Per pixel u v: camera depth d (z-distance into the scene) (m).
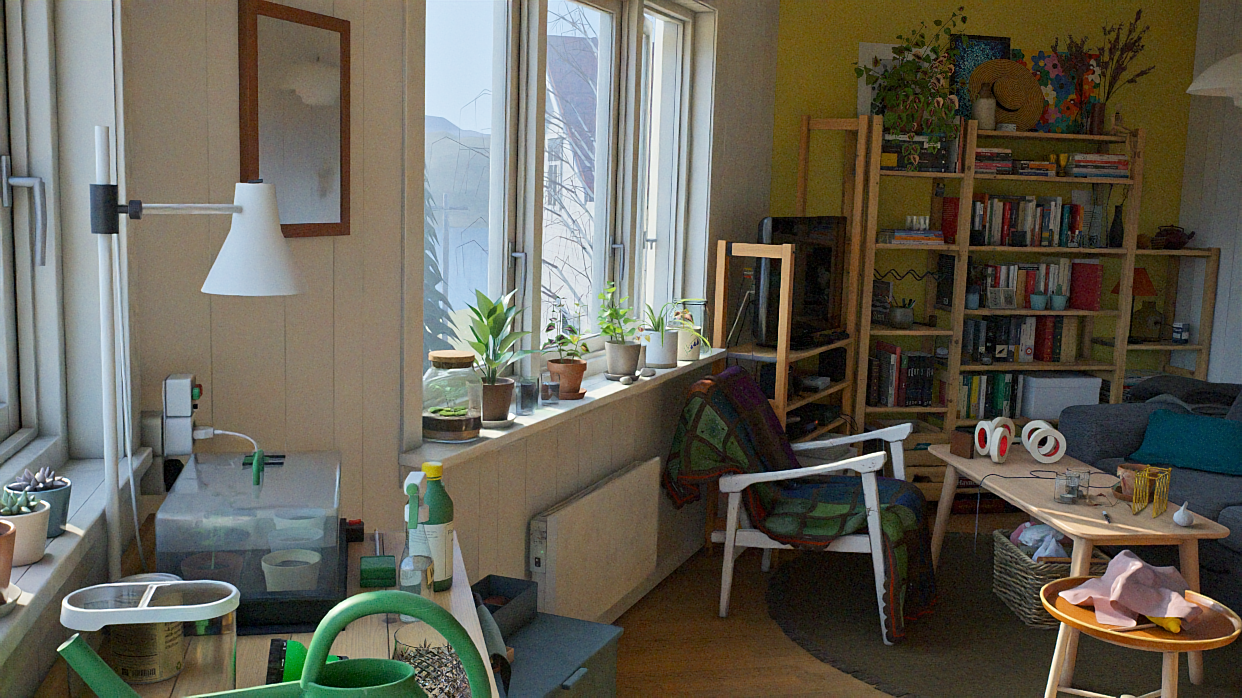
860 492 3.947
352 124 2.361
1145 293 5.459
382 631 1.553
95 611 1.149
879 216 5.439
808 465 4.968
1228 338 5.450
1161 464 4.619
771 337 4.559
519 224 3.312
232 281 1.587
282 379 2.223
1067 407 4.979
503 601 2.830
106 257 1.430
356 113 2.370
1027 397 5.474
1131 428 4.800
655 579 4.270
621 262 3.959
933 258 5.472
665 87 4.445
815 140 5.320
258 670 1.418
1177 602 2.784
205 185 1.991
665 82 4.443
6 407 1.607
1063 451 4.246
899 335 5.546
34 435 1.661
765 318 4.507
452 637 1.039
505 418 2.943
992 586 4.386
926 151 5.117
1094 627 2.746
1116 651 3.789
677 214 4.485
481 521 3.009
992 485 3.915
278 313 2.196
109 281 1.436
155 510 1.946
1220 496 4.167
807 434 4.771
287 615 1.550
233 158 2.049
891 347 5.308
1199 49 5.642
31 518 1.252
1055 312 5.351
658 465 3.932
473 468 2.946
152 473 1.847
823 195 5.365
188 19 1.923
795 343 4.760
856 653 3.702
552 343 3.320
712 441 3.939
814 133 5.314
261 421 2.177
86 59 1.662
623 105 3.926
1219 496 4.167
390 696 1.018
